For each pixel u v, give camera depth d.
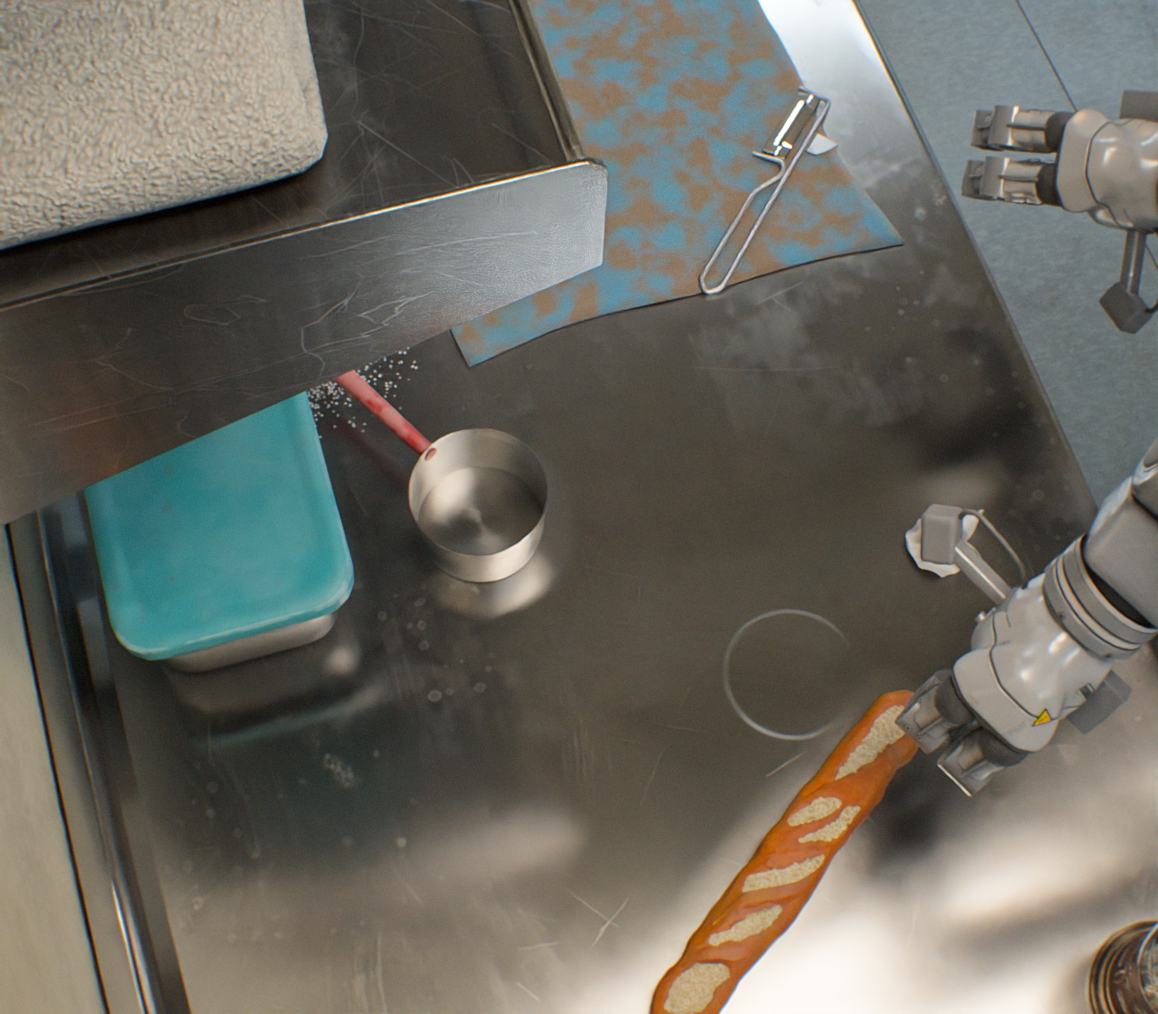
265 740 0.995
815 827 0.960
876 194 1.168
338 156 0.615
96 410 0.605
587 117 1.184
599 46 1.210
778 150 1.172
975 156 2.303
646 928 0.959
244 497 0.958
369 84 0.629
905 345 1.119
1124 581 0.774
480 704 1.010
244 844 0.969
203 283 0.555
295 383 0.632
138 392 0.603
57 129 0.565
